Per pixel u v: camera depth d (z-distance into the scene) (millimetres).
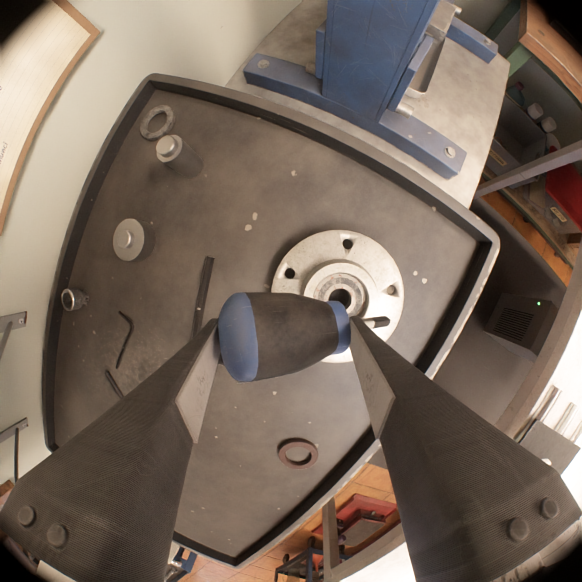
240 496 279
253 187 233
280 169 229
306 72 306
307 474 265
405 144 324
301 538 1407
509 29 416
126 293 255
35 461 268
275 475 269
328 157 224
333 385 249
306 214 232
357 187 225
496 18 396
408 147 327
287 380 252
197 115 227
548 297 870
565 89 251
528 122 632
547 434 240
